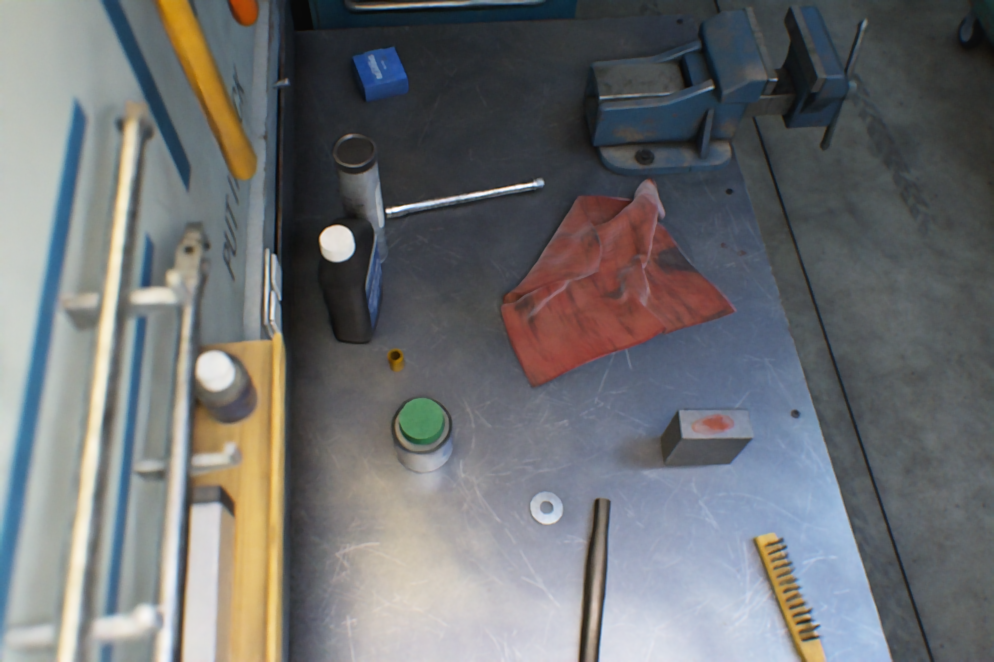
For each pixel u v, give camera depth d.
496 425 1.131
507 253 1.263
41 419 0.443
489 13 1.656
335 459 1.100
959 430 2.128
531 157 1.353
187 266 0.624
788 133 2.580
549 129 1.382
